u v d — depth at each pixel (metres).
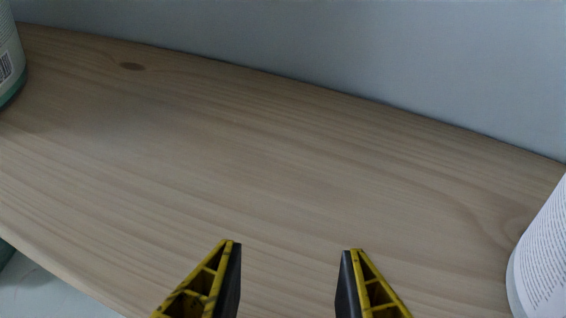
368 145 0.213
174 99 0.235
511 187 0.195
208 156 0.203
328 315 0.147
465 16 0.189
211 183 0.191
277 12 0.232
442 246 0.170
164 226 0.173
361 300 0.082
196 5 0.250
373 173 0.199
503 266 0.162
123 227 0.171
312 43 0.237
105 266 0.157
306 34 0.235
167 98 0.236
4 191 0.180
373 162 0.204
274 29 0.241
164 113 0.226
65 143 0.206
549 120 0.203
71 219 0.172
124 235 0.168
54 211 0.174
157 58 0.267
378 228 0.176
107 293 0.149
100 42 0.284
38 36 0.295
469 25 0.191
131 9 0.271
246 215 0.179
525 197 0.190
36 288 0.489
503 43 0.189
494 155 0.212
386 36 0.216
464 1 0.184
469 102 0.220
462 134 0.223
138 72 0.255
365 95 0.247
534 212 0.183
